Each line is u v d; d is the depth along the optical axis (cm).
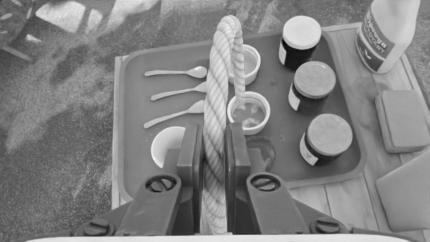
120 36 163.3
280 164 53.4
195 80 61.1
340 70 57.4
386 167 52.2
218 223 15.1
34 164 138.9
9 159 140.8
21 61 162.5
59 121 146.5
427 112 55.3
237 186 10.1
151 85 61.4
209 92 12.7
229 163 10.2
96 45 162.2
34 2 137.5
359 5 160.0
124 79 60.2
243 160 10.1
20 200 132.8
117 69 63.8
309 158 49.9
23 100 152.7
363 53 58.7
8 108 151.6
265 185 9.5
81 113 147.2
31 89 154.9
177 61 62.8
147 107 59.5
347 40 62.4
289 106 57.5
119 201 53.4
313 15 159.4
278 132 55.6
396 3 46.1
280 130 55.8
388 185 46.1
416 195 39.1
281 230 7.5
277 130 55.8
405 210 42.6
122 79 60.1
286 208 8.3
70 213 129.2
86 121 145.4
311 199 51.1
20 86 156.2
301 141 51.2
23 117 148.9
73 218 128.3
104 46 161.5
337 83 56.9
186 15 165.4
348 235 6.4
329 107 56.8
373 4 52.2
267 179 9.6
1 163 140.3
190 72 61.3
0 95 155.1
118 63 64.3
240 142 11.4
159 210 8.1
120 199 53.6
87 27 167.6
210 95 12.6
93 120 145.3
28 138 144.2
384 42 51.3
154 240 6.2
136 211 8.0
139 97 60.5
